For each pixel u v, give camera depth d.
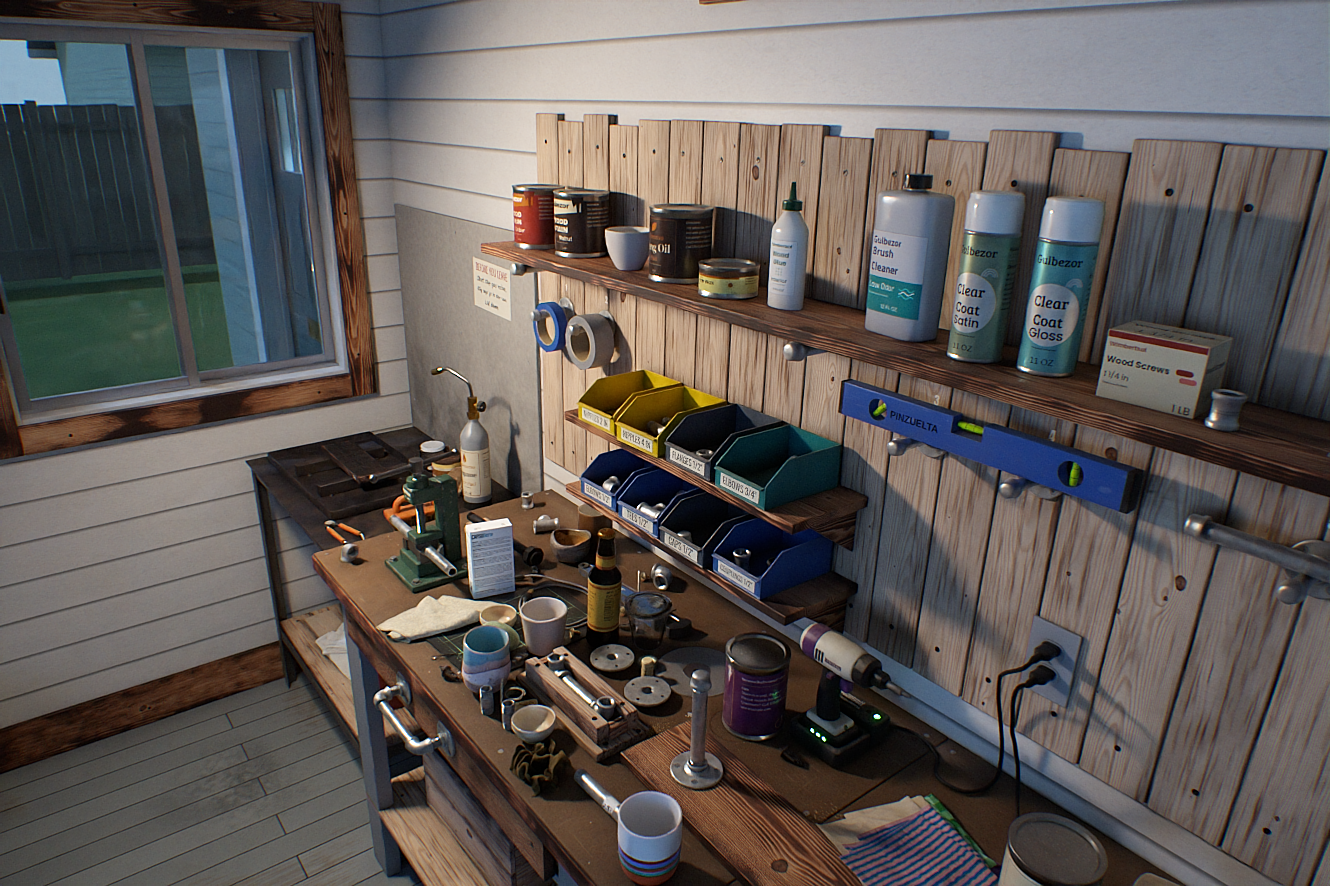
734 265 1.421
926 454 1.311
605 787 1.297
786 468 1.366
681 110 1.613
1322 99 0.866
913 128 1.241
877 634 1.474
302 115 2.566
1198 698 1.070
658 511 1.657
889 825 1.217
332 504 2.364
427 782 2.113
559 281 2.031
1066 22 1.046
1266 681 1.004
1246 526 0.987
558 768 1.332
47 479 2.368
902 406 1.263
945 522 1.317
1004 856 1.078
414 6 2.359
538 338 2.044
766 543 1.572
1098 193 1.041
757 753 1.373
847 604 1.515
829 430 1.463
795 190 1.293
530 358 2.230
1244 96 0.918
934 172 1.208
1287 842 1.020
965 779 1.327
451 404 2.678
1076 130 1.064
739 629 1.700
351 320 2.738
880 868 1.138
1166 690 1.100
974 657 1.326
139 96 2.288
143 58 2.265
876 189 1.289
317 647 2.711
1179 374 0.895
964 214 1.186
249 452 2.683
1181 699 1.087
